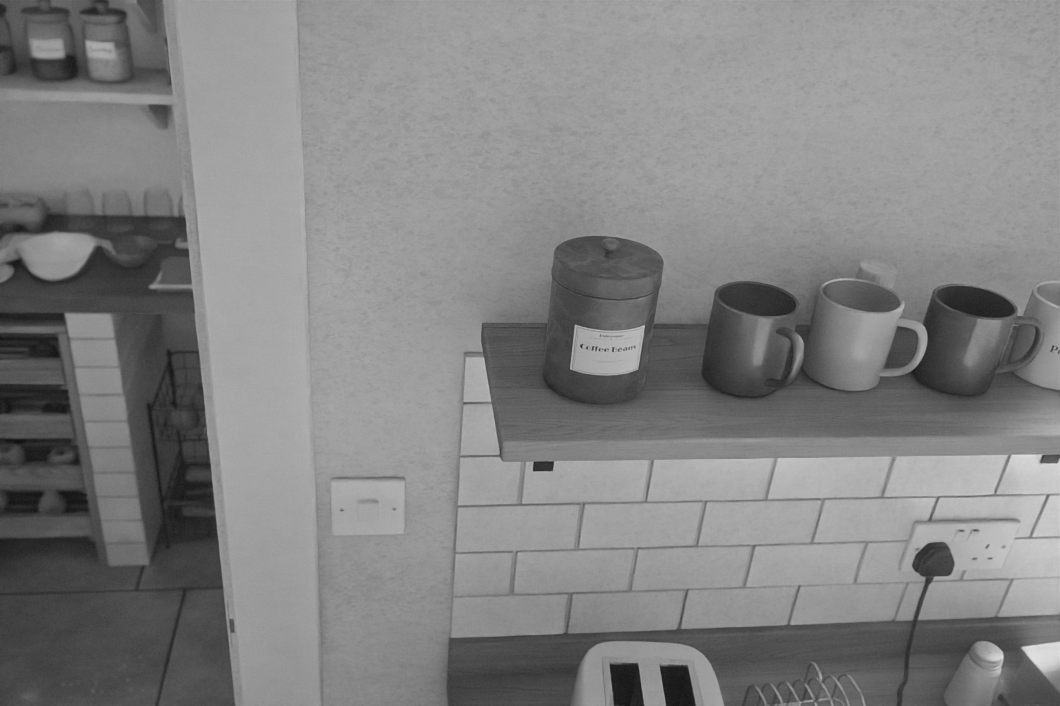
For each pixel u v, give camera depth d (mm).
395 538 1263
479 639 1355
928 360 1054
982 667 1333
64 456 2648
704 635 1394
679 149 1045
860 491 1304
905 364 1107
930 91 1046
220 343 1074
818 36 1002
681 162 1052
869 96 1041
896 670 1442
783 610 1399
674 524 1294
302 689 1353
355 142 999
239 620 1277
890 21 1003
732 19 983
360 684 1387
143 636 2559
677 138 1038
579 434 941
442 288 1093
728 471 1259
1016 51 1035
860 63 1021
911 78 1036
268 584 1252
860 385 1040
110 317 2388
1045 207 1134
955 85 1046
